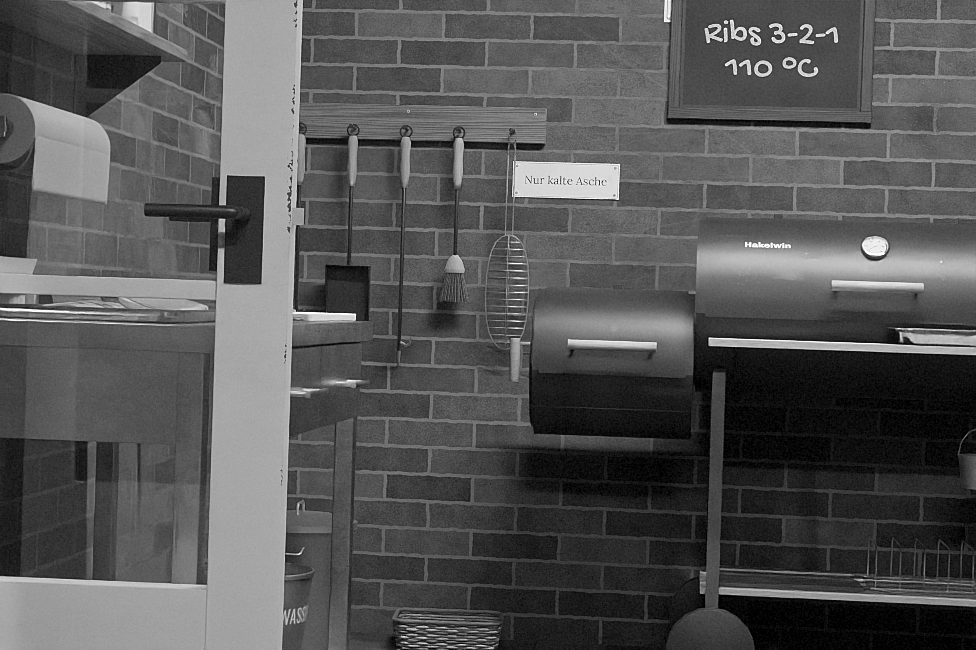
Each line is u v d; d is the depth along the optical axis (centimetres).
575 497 570.3
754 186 564.6
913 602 500.4
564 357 510.7
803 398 563.6
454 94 573.1
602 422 517.6
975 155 558.4
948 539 559.7
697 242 566.3
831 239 508.1
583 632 570.3
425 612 566.2
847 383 510.4
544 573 571.3
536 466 571.4
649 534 568.2
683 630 494.2
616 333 511.1
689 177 566.5
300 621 505.9
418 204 574.4
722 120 565.4
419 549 574.9
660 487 567.8
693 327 511.1
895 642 561.4
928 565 560.3
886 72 560.7
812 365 506.4
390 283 575.3
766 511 564.8
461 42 572.8
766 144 564.2
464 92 572.8
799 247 506.7
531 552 571.7
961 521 559.3
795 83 562.2
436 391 574.2
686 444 567.0
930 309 497.9
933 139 559.5
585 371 510.2
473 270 572.9
